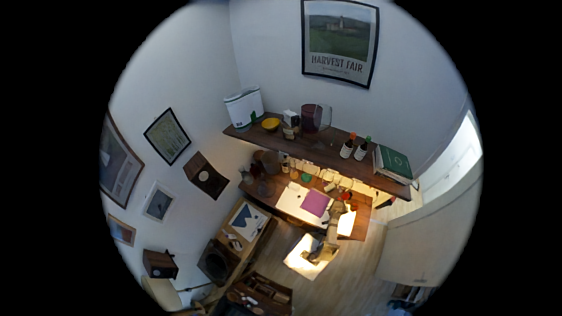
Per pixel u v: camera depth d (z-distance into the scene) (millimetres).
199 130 511
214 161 708
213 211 806
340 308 561
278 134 582
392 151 405
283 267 1170
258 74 533
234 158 906
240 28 256
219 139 688
